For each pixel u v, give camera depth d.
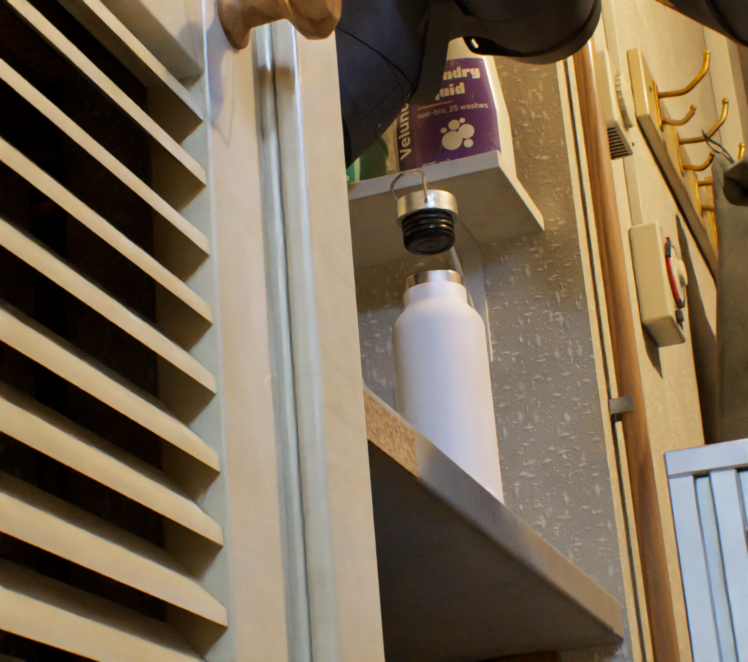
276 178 0.830
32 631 0.551
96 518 0.655
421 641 1.420
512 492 1.571
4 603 0.541
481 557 1.182
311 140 0.842
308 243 0.814
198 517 0.687
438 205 1.438
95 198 0.920
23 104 0.912
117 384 0.662
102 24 0.716
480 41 1.526
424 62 1.464
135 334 0.664
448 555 1.170
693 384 2.195
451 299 1.408
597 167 1.682
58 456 0.588
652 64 2.430
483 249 1.656
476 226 1.617
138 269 0.897
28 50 0.853
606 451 1.555
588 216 1.699
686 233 2.428
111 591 0.845
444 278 1.415
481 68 1.604
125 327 0.657
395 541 1.126
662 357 1.987
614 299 1.634
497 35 1.475
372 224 1.595
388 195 1.543
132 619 0.657
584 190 1.706
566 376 1.589
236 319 0.756
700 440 2.156
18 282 0.919
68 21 0.881
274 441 0.771
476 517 1.113
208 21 0.793
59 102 0.916
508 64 1.710
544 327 1.611
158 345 0.682
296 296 0.806
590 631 1.437
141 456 0.863
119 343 0.887
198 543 0.709
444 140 1.580
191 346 0.739
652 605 1.534
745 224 2.233
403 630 1.376
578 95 1.719
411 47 1.452
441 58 1.465
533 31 1.458
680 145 2.400
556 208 1.645
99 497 0.863
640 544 1.557
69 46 0.657
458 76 1.600
